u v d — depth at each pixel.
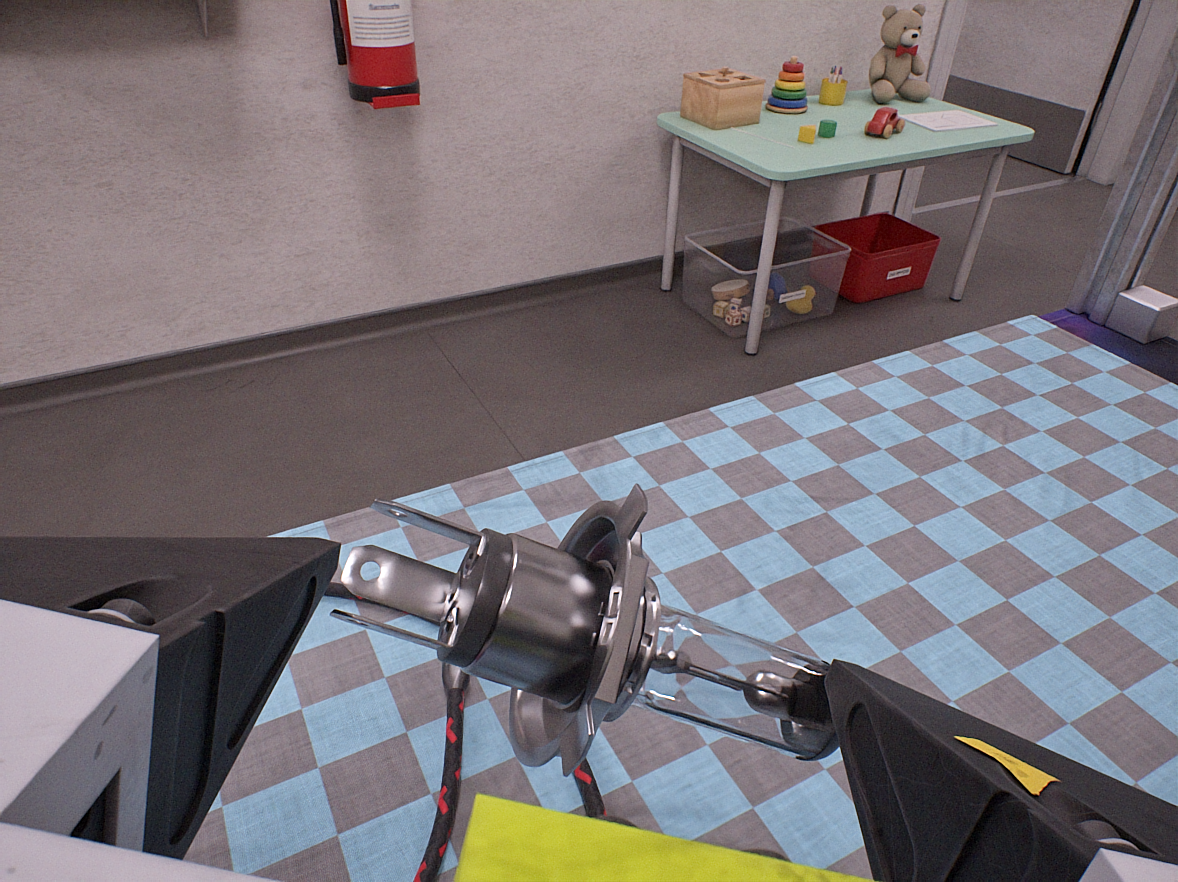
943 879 0.095
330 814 0.271
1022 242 2.853
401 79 1.732
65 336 1.847
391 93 1.733
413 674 0.317
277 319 2.055
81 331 1.857
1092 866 0.074
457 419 1.889
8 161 1.629
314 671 0.317
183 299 1.924
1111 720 0.308
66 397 1.910
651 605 0.127
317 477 1.705
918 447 0.448
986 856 0.090
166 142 1.739
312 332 2.114
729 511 0.400
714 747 0.295
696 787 0.282
